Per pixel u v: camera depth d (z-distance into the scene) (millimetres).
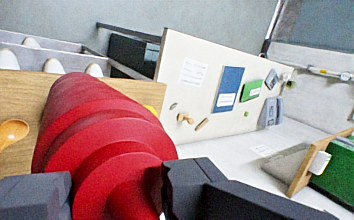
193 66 857
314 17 2130
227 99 1091
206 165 57
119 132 66
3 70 372
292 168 881
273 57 2382
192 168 55
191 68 854
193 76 881
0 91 376
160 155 76
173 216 51
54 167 59
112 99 78
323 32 2076
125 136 68
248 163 1003
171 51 757
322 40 2084
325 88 2015
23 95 401
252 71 1162
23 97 402
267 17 2299
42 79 410
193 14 1654
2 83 373
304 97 2155
